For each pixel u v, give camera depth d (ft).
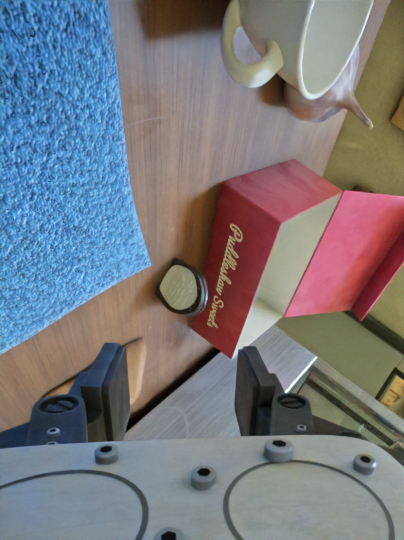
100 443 0.240
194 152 0.754
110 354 0.407
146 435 1.329
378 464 0.251
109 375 0.369
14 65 0.422
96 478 0.201
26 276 0.601
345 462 0.246
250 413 0.398
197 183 0.824
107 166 0.589
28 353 0.734
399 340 6.406
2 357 0.686
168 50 0.572
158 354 1.228
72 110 0.496
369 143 4.838
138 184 0.687
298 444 0.263
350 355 6.087
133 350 1.008
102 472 0.206
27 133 0.473
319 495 0.207
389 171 4.912
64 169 0.538
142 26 0.520
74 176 0.557
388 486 0.228
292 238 1.285
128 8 0.493
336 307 1.641
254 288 1.041
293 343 1.780
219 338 1.261
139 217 0.744
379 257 1.460
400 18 3.975
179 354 1.377
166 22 0.544
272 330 1.785
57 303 0.688
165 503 0.186
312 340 6.015
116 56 0.515
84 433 0.283
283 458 0.234
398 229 1.362
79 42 0.455
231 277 1.063
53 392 0.868
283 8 0.515
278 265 1.385
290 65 0.565
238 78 0.570
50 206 0.559
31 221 0.550
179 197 0.805
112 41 0.484
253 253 0.970
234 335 1.209
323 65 0.665
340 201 1.126
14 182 0.497
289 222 1.254
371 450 0.269
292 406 0.366
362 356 6.157
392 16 3.999
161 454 0.231
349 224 1.228
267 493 0.202
